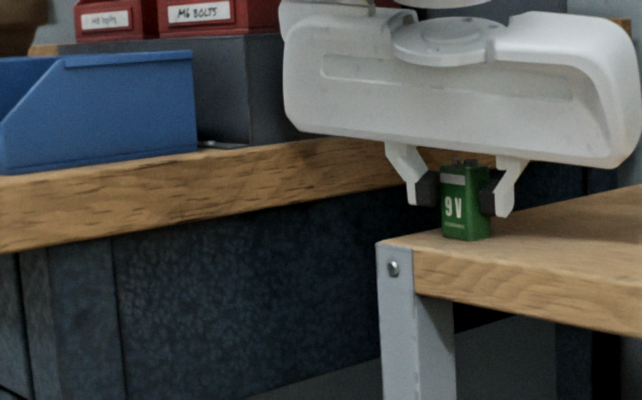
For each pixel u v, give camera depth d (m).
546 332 1.029
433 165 0.755
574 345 0.923
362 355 0.746
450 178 0.641
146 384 0.635
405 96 0.608
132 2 0.757
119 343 0.616
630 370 0.962
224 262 0.666
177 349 0.648
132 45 0.745
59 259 0.588
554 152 0.584
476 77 0.586
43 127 0.583
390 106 0.615
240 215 0.671
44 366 0.608
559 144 0.581
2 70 0.663
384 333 0.658
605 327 0.537
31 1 1.115
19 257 0.611
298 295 0.705
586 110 0.565
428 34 0.594
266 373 0.693
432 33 0.594
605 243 0.613
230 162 0.645
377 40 0.598
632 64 0.572
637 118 0.581
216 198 0.640
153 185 0.612
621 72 0.555
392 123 0.620
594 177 0.892
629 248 0.596
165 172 0.616
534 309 0.569
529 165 0.845
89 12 0.801
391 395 0.661
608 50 0.552
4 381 0.656
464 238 0.638
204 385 0.663
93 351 0.605
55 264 0.587
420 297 0.637
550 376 1.032
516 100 0.580
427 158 0.751
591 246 0.607
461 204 0.636
